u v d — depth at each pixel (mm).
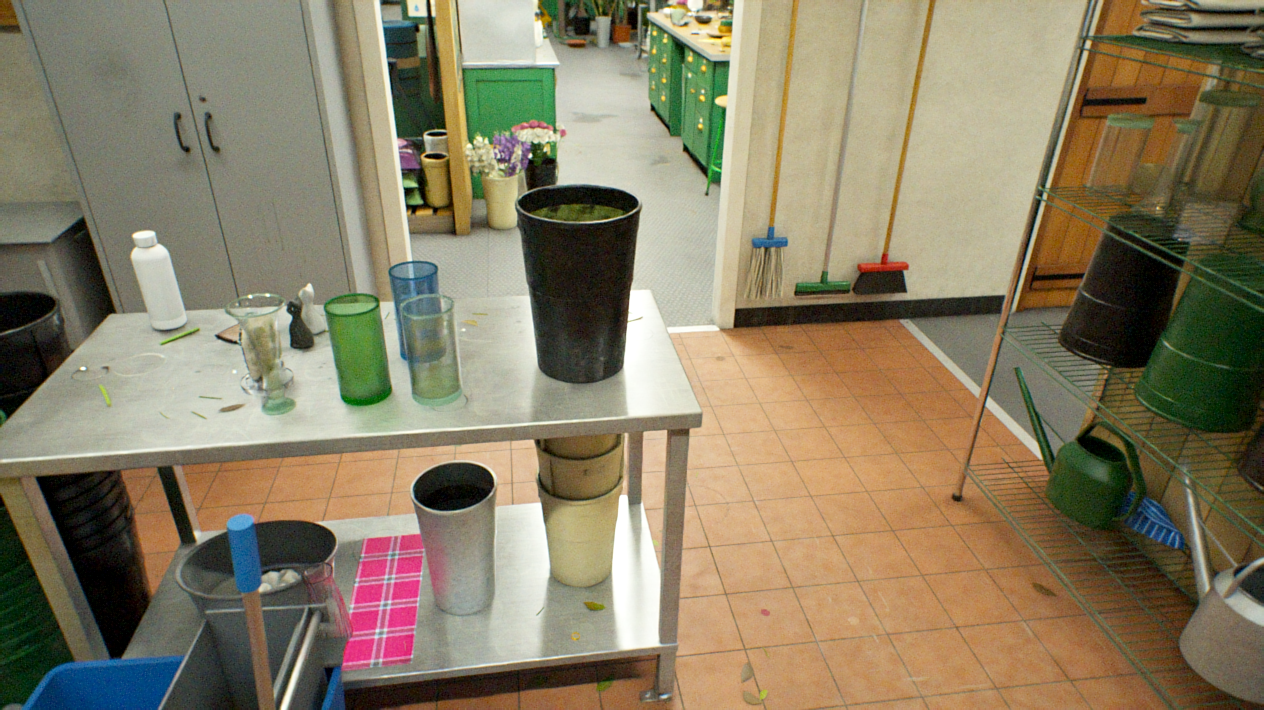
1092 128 3645
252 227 2869
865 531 2573
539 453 1896
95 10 2492
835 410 3206
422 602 2013
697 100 6039
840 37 3270
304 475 2784
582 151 6686
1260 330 1804
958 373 3481
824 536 2549
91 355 1741
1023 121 3561
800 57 3284
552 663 1877
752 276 3640
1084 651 2171
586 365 1643
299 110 2707
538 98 5261
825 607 2287
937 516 2645
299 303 1750
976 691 2051
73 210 2990
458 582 1916
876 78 3372
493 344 1815
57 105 2600
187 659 1416
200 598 1865
